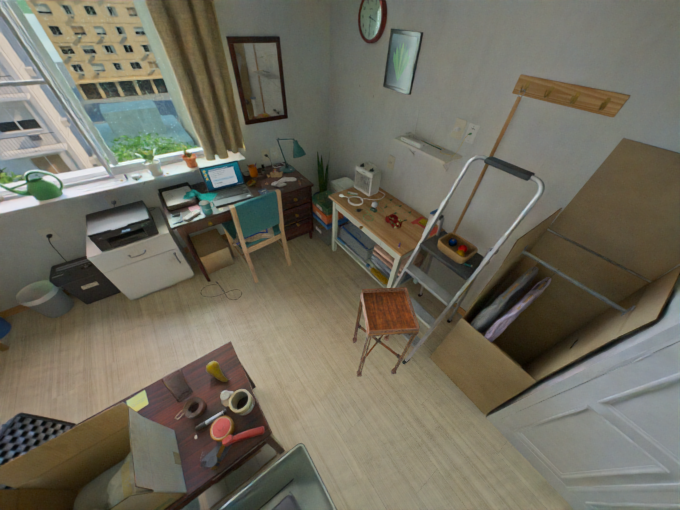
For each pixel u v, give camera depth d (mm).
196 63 1653
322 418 1713
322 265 2717
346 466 1540
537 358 1803
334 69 2422
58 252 2014
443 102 1702
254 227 2115
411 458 1582
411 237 1997
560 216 1408
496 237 1782
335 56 2343
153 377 1848
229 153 2404
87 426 799
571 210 1358
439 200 2048
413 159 2094
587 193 1280
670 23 917
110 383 1807
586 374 1089
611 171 1182
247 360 1966
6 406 1680
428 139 1906
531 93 1300
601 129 1162
